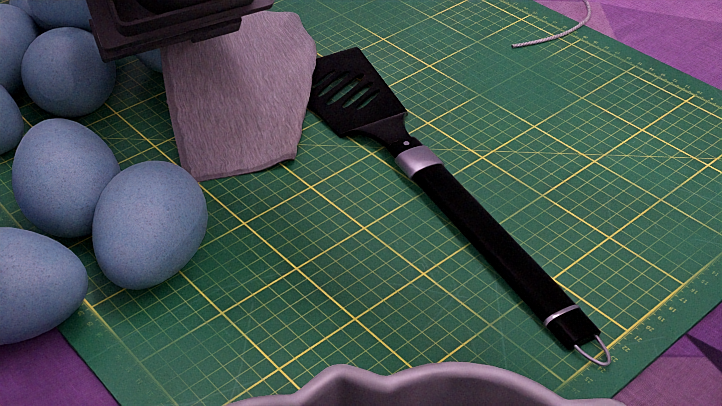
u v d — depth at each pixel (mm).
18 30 605
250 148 588
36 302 440
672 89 639
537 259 513
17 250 443
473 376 330
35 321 445
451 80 650
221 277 504
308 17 719
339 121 607
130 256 460
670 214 541
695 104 626
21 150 506
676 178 566
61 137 503
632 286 497
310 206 549
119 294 495
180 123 595
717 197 552
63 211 493
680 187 559
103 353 464
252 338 471
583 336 460
